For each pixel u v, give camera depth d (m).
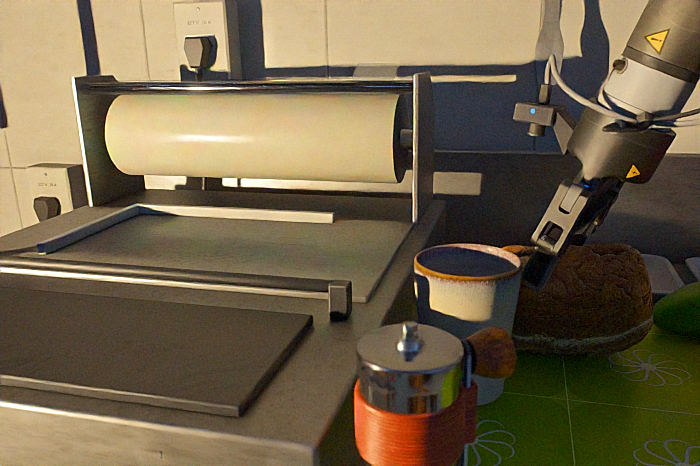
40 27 1.026
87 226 0.683
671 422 0.500
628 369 0.582
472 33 0.858
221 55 0.895
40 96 1.063
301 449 0.327
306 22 0.912
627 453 0.463
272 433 0.337
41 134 1.085
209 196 0.890
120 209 0.801
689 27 0.462
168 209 0.764
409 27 0.877
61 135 1.075
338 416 0.360
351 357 0.417
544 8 0.821
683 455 0.460
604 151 0.506
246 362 0.397
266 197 0.876
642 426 0.495
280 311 0.493
